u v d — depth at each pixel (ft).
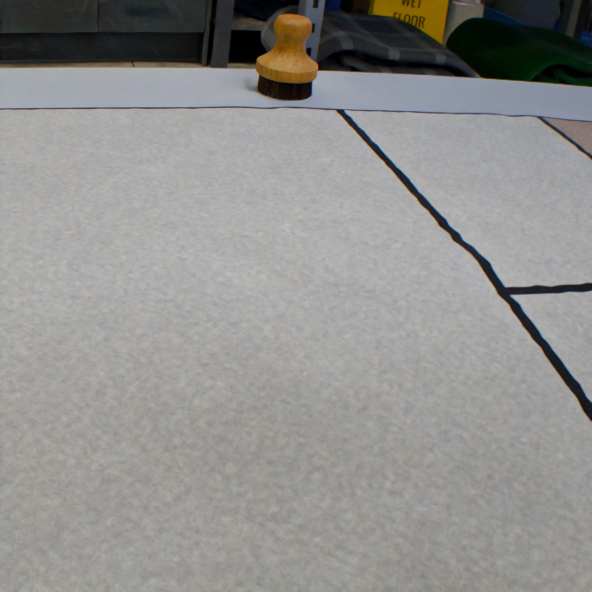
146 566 1.102
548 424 1.332
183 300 1.702
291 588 1.062
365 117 2.703
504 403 1.387
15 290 1.722
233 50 11.112
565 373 1.465
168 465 1.281
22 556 1.117
